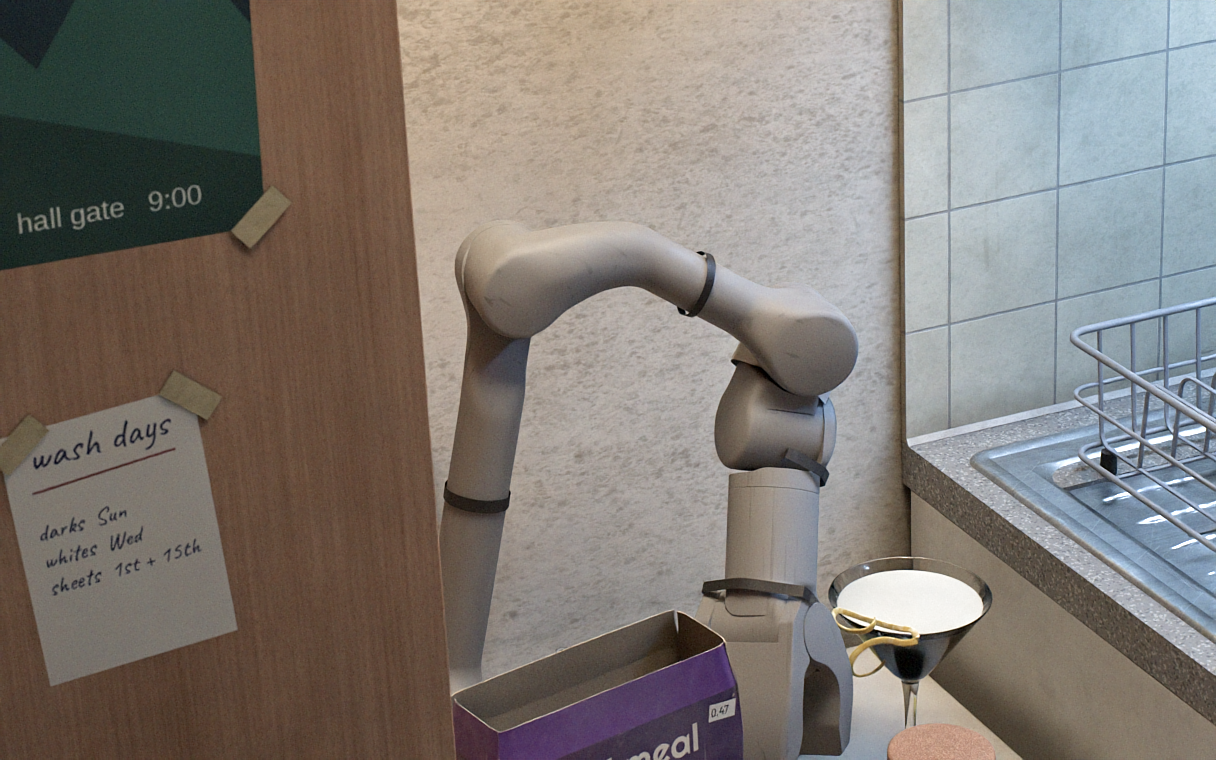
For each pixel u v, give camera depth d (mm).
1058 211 2162
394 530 1359
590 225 1835
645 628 1723
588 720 1639
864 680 2175
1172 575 1946
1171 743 1888
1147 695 1907
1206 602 1905
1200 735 1850
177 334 1287
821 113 2078
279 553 1343
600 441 2115
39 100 1228
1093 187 2164
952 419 2198
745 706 1849
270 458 1324
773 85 2057
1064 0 2099
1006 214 2148
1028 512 2063
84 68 1229
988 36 2089
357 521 1351
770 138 2072
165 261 1273
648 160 2046
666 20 2012
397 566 1366
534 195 2027
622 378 2102
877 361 2169
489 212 2020
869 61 2076
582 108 2015
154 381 1292
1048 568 2008
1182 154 2180
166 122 1250
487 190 2013
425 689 1396
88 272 1263
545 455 2104
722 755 1700
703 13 2019
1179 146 2176
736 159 2069
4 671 1319
